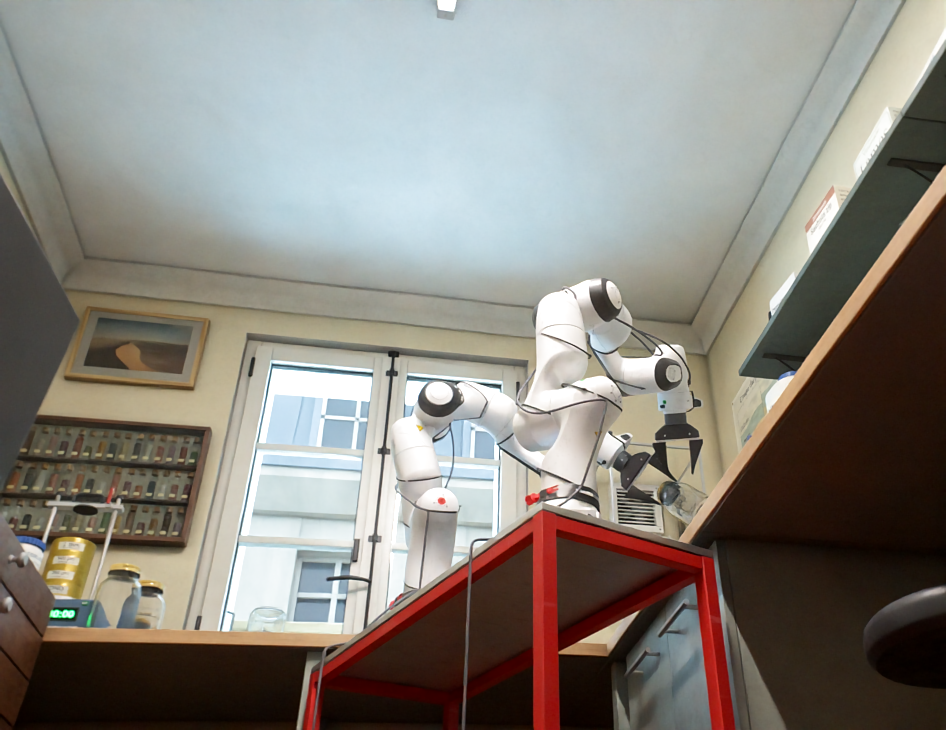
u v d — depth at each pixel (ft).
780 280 10.462
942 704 5.640
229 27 8.746
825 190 9.561
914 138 6.921
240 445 10.675
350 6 8.587
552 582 4.857
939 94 6.604
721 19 8.792
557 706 4.523
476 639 6.716
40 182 10.143
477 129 9.764
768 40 8.995
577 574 5.800
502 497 10.970
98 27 8.742
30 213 10.237
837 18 8.831
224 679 7.969
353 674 7.266
